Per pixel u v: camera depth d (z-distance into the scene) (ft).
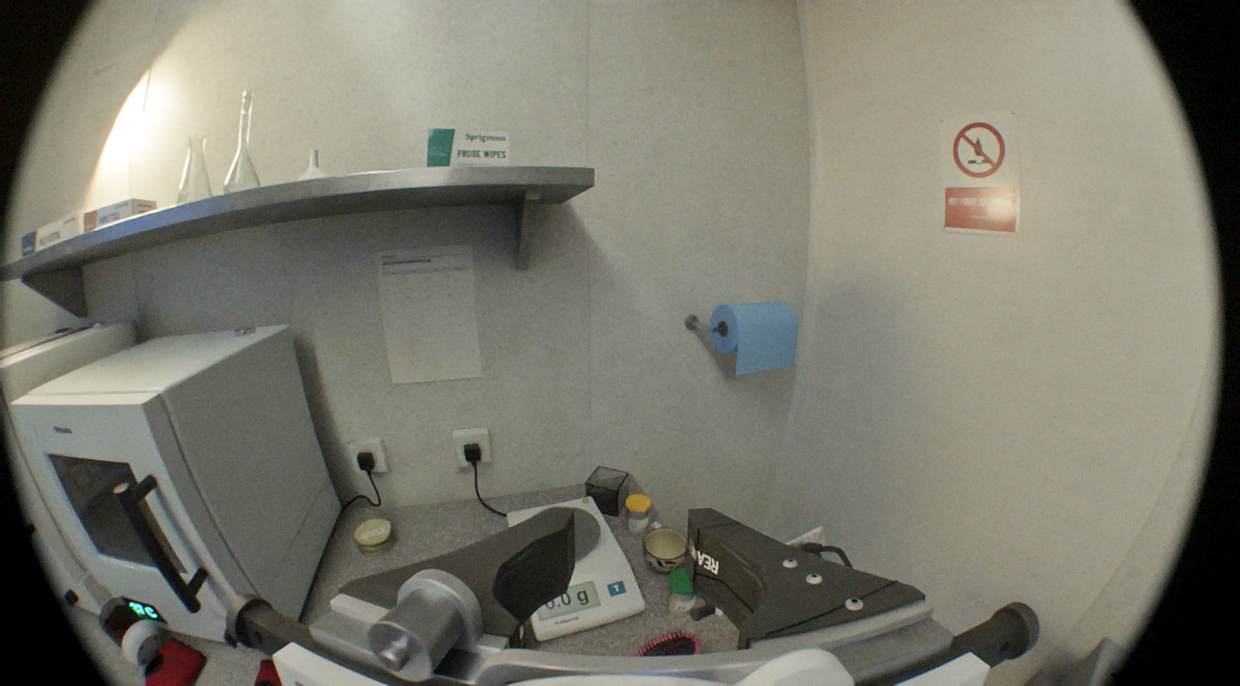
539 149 2.389
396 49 1.871
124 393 0.665
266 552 1.171
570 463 3.021
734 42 2.648
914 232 2.333
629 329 2.922
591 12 2.230
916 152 2.163
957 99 1.691
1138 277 0.714
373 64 1.846
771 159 3.026
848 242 3.008
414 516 2.337
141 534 0.520
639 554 2.123
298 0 1.463
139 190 1.292
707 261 3.024
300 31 1.558
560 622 1.514
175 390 0.817
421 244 2.274
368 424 2.387
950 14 1.452
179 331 1.675
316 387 2.196
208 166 1.546
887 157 2.437
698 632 1.517
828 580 0.209
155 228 0.974
